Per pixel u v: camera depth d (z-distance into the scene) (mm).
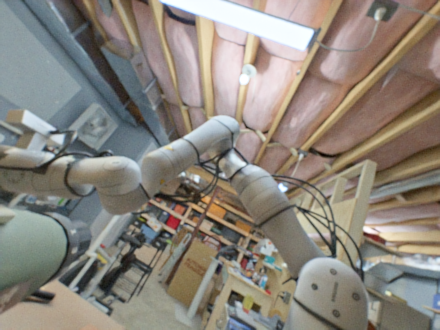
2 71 1838
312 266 303
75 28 1892
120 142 3394
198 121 2698
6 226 92
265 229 396
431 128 1323
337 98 1431
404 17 895
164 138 3263
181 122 3129
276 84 1583
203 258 3350
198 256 3360
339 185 2044
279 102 1789
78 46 1993
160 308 2583
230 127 505
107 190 287
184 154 399
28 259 97
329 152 2009
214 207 6869
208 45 1589
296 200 3202
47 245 112
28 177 290
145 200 349
